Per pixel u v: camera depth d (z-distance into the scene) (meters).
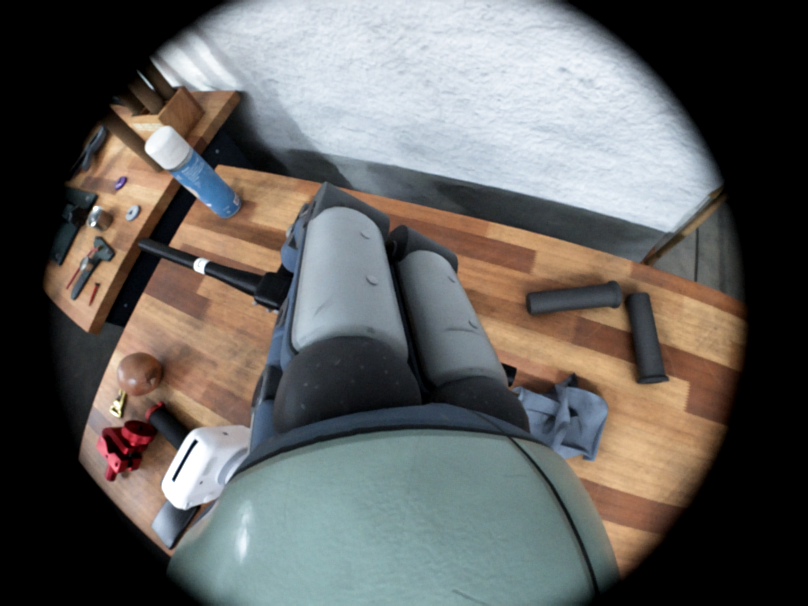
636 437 0.368
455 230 0.501
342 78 0.649
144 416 0.499
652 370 0.360
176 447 0.440
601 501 0.353
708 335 0.384
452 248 0.492
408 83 0.604
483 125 0.646
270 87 0.759
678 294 0.409
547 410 0.382
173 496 0.326
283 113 0.850
